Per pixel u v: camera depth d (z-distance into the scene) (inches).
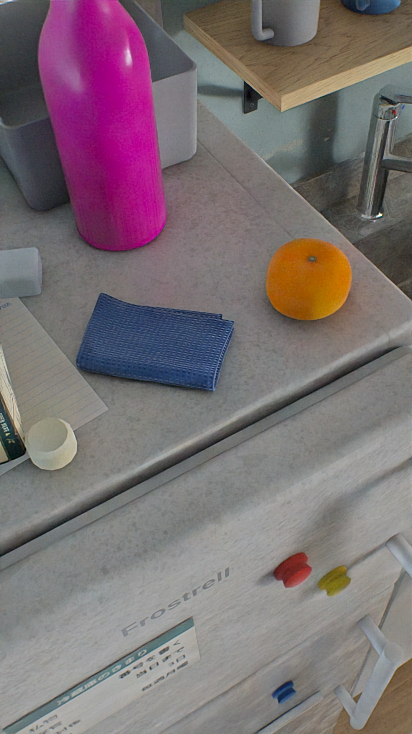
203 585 19.84
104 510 18.89
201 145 27.16
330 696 43.74
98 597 17.19
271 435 19.50
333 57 32.53
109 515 18.36
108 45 18.69
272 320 21.74
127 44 19.00
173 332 20.97
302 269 20.39
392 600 41.48
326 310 20.80
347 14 34.77
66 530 18.59
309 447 19.21
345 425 19.57
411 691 62.88
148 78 20.16
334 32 33.82
